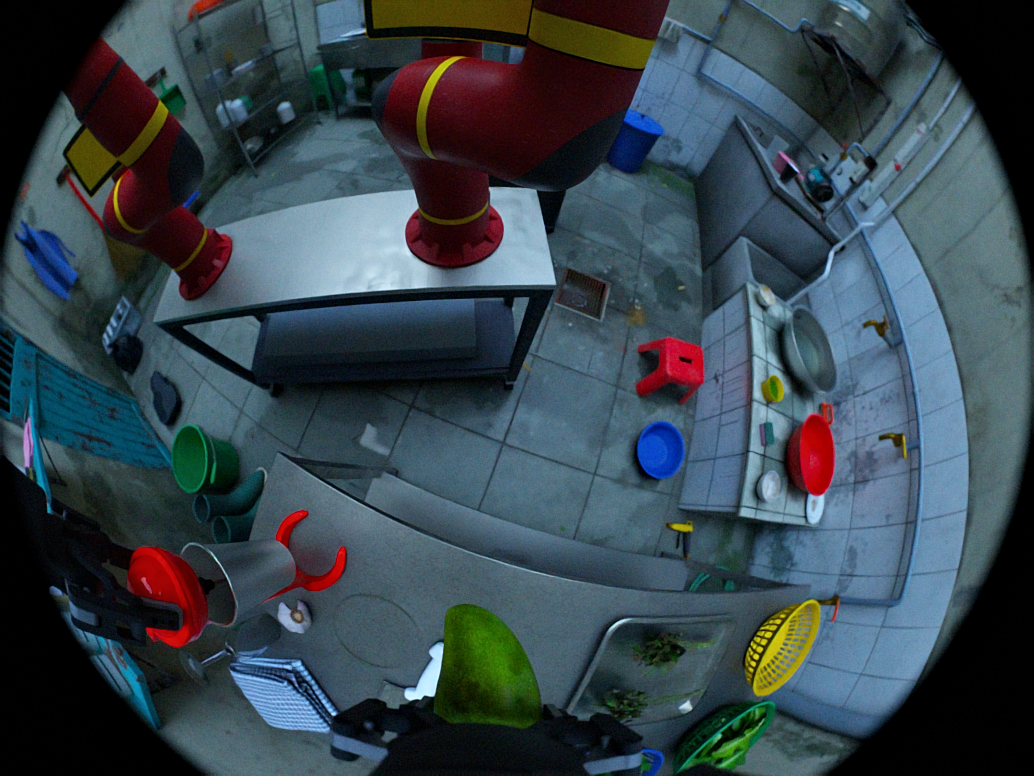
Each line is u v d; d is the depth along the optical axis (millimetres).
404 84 223
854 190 690
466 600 347
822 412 918
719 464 1000
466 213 494
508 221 633
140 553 66
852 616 299
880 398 634
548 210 1474
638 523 1105
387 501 862
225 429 994
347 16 1306
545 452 1184
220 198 1521
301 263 536
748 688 251
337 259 549
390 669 275
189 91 707
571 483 1147
